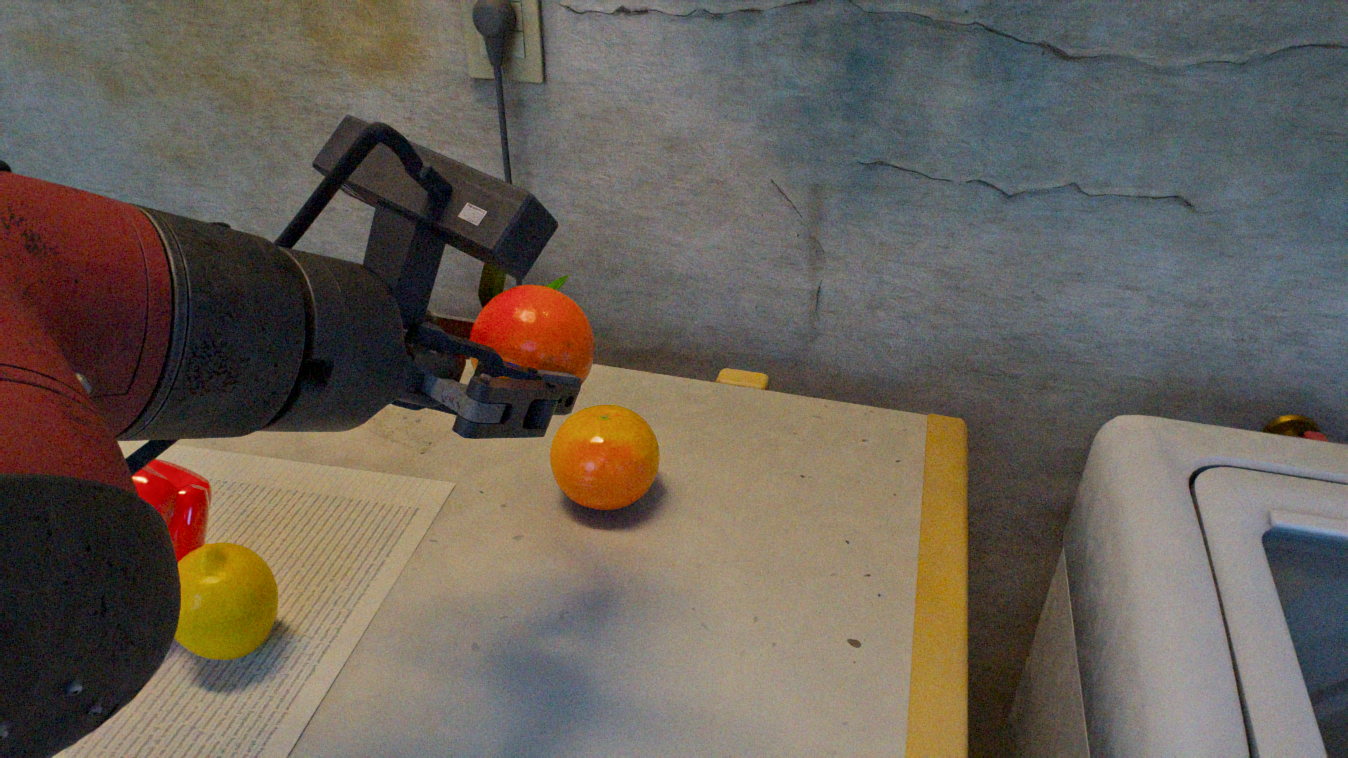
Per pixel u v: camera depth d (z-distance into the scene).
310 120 0.943
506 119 0.884
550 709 0.534
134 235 0.291
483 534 0.658
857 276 0.873
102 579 0.185
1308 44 0.680
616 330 0.979
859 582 0.621
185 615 0.514
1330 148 0.712
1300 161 0.722
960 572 0.629
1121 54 0.716
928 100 0.772
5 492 0.168
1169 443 0.625
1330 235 0.744
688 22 0.791
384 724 0.525
